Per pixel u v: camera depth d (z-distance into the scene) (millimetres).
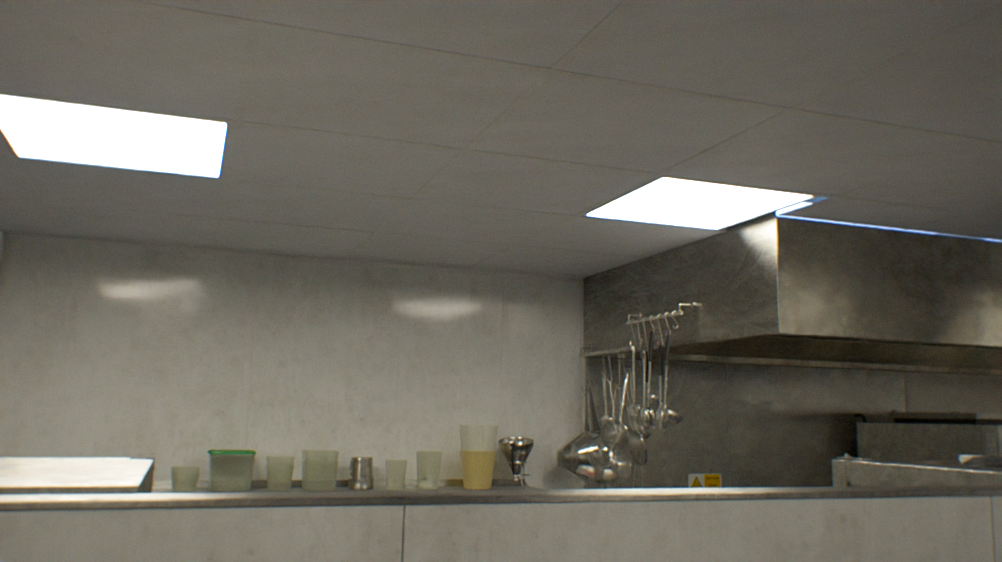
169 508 1173
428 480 4107
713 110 2039
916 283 3237
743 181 2640
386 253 3951
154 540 1161
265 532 1209
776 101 1972
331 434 3991
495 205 3004
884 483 2390
